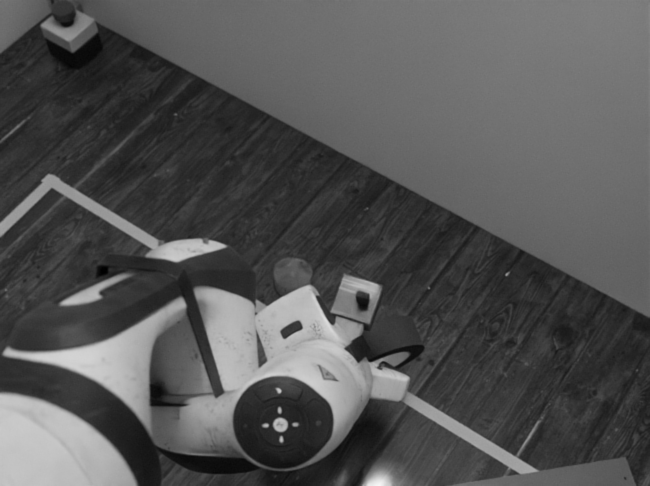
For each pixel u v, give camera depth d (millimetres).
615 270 972
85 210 1056
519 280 1026
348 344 578
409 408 944
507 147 913
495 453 922
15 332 342
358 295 606
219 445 495
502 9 770
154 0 1080
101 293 376
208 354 472
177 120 1127
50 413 300
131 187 1075
